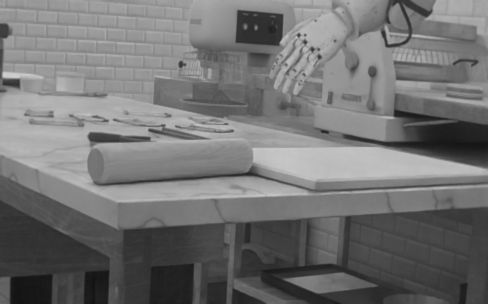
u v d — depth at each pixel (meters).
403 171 1.464
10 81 2.901
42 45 6.362
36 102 2.385
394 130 3.363
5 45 6.212
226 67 4.569
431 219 4.100
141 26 6.771
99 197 1.178
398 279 4.266
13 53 6.250
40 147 1.553
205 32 4.484
